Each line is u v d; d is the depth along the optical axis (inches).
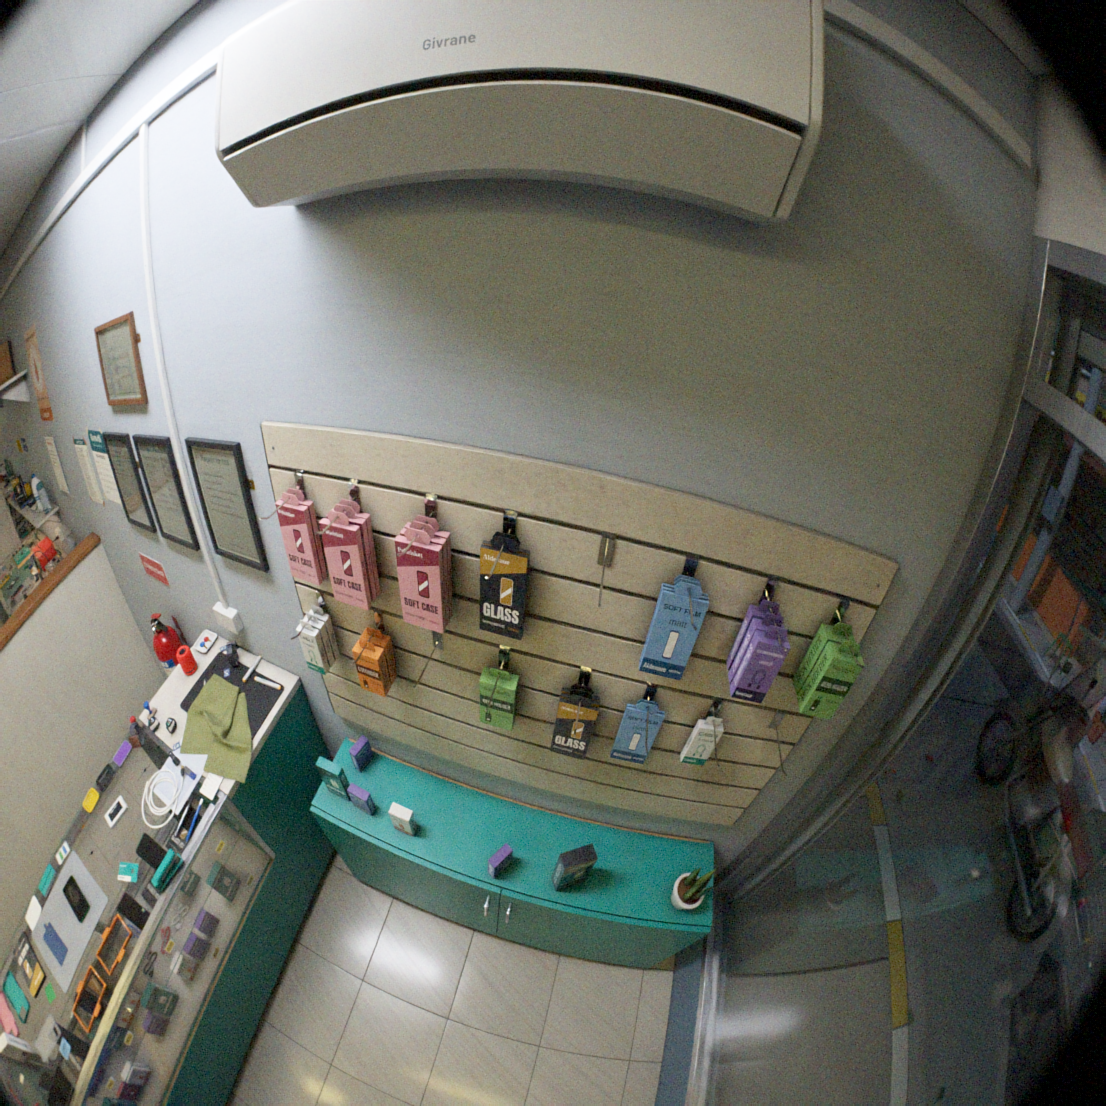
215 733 42.83
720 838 47.72
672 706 36.09
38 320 34.70
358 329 26.99
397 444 30.18
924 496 20.65
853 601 26.17
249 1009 38.17
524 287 23.19
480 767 49.59
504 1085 41.32
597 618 33.31
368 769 54.05
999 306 11.69
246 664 53.07
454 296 24.44
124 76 14.17
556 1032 48.45
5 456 74.05
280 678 52.30
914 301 15.24
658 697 35.95
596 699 36.68
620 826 50.82
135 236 25.16
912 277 14.59
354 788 47.82
